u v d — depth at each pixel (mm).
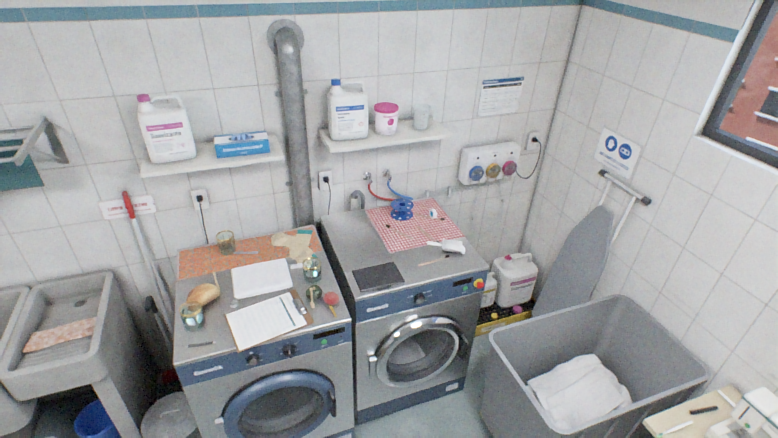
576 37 2555
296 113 2121
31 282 2231
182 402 2264
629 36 2231
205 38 1911
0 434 1932
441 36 2286
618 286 2590
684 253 2159
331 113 2127
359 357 2244
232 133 2176
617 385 2365
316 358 1961
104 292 2194
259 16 1939
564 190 2876
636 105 2263
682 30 1979
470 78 2481
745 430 1770
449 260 2235
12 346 1915
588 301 2625
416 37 2241
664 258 2267
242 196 2381
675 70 2040
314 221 2637
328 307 1943
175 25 1847
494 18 2336
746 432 1777
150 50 1864
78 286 2291
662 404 2064
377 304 2067
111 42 1802
